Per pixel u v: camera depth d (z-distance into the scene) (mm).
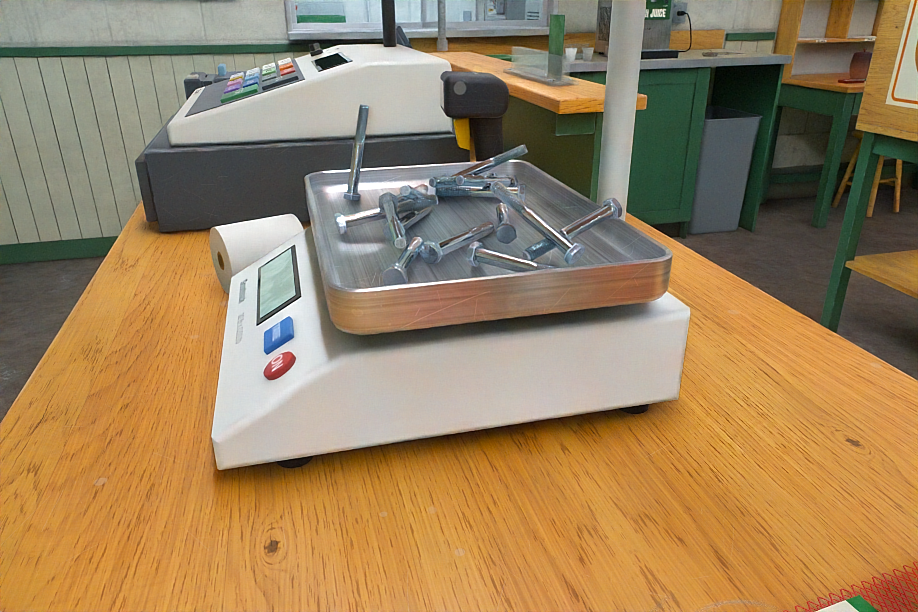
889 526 387
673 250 809
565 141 993
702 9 3835
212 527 389
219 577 355
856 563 362
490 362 430
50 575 358
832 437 464
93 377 546
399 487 419
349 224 525
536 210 581
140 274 751
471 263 456
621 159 536
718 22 3888
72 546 377
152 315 652
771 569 358
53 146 3295
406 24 3583
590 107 861
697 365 556
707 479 424
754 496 410
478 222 551
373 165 907
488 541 377
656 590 345
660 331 453
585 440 462
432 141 914
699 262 772
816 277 3206
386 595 343
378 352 409
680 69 3325
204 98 987
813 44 4078
